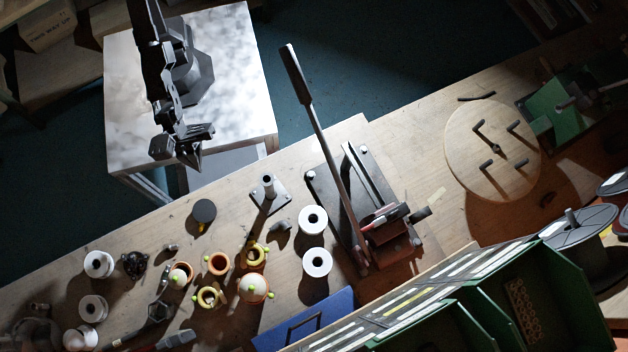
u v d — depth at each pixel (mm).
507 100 1199
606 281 445
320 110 2044
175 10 1997
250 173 1011
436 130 1154
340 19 2232
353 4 2272
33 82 1847
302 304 918
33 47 1843
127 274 915
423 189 1097
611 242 592
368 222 888
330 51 2158
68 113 2000
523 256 416
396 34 2214
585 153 1155
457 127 1009
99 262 926
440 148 1137
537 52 1270
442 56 2182
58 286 900
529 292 404
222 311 905
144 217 967
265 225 972
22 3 1232
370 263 913
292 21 2215
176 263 892
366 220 889
